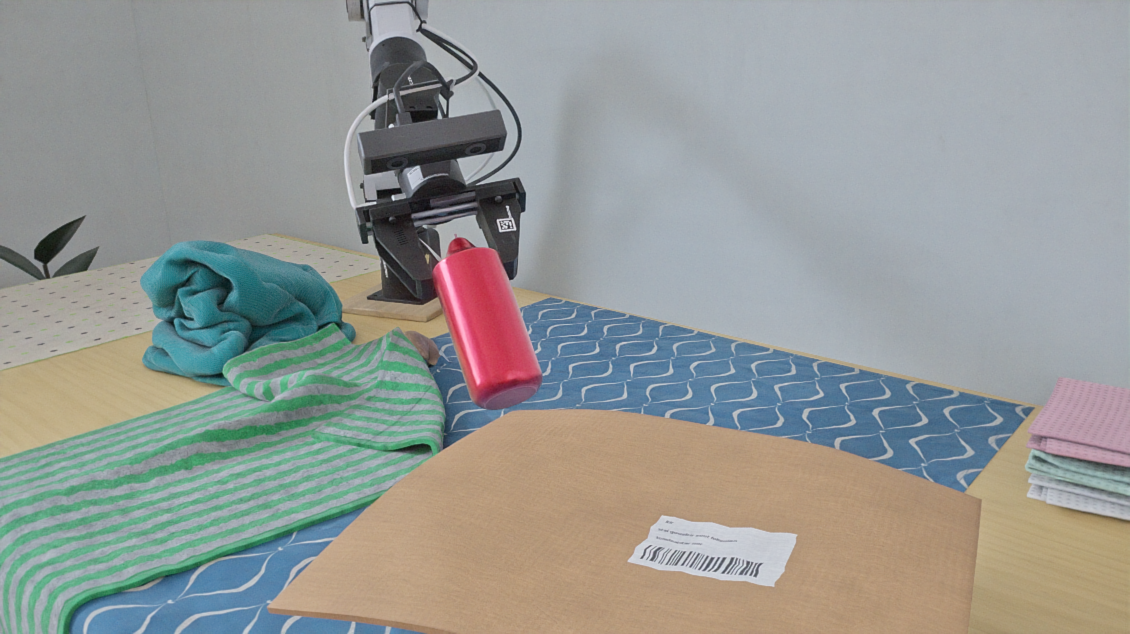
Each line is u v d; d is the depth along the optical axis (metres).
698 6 1.065
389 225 0.791
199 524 0.714
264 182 1.781
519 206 0.815
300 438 0.857
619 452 0.573
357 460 0.811
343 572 0.469
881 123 0.958
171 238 2.103
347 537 0.501
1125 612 0.587
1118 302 0.855
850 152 0.988
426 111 0.852
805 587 0.432
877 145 0.967
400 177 0.834
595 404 0.923
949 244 0.943
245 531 0.702
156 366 1.039
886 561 0.450
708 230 1.133
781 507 0.505
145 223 2.057
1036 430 0.719
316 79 1.587
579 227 1.272
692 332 1.122
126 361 1.086
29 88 1.835
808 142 1.017
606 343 1.094
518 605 0.427
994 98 0.881
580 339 1.110
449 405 0.931
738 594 0.431
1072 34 0.825
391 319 1.210
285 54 1.629
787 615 0.411
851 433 0.843
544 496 0.527
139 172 2.027
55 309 1.296
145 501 0.751
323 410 0.902
